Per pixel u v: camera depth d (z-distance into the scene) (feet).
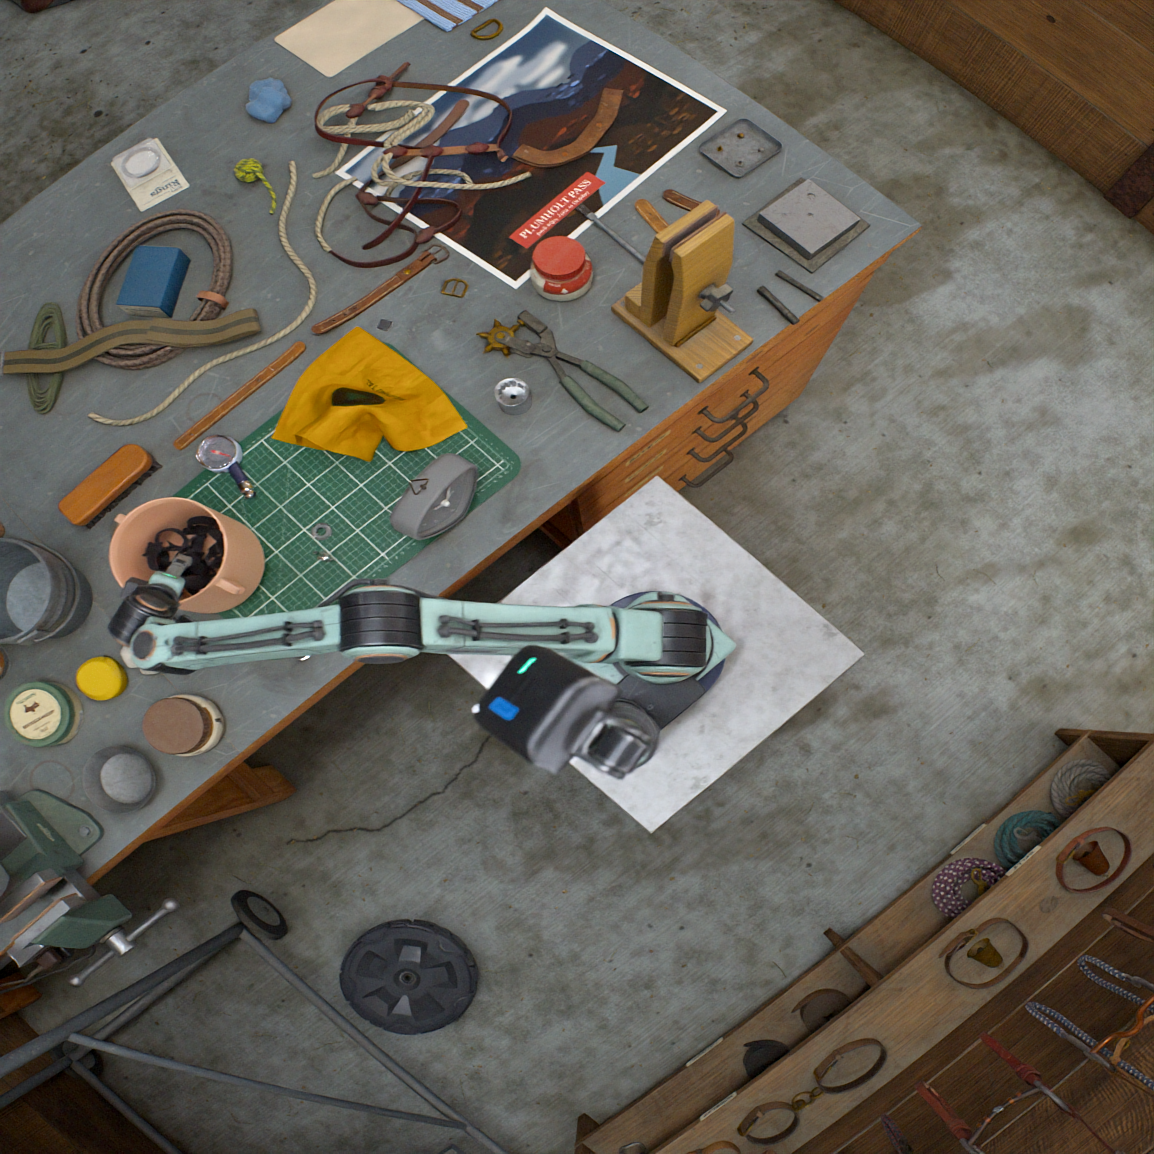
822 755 7.202
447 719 7.225
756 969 6.966
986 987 5.404
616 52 4.608
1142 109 6.723
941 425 7.577
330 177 4.521
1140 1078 3.617
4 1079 5.989
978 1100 4.572
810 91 8.027
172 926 6.973
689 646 3.117
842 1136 5.141
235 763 4.472
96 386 4.360
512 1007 6.914
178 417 4.338
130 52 8.107
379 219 4.422
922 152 7.940
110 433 4.326
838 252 4.472
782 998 6.405
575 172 4.522
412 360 4.380
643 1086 6.827
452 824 7.113
